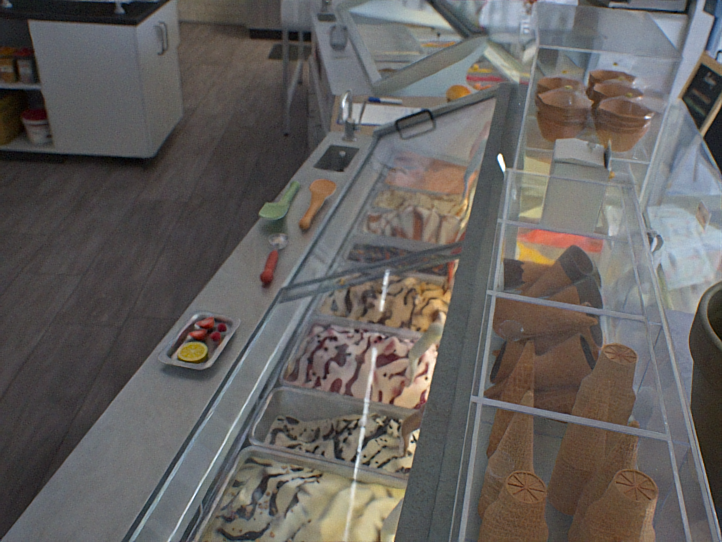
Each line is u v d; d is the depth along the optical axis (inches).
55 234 138.75
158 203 152.53
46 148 163.84
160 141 169.68
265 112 206.40
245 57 256.58
